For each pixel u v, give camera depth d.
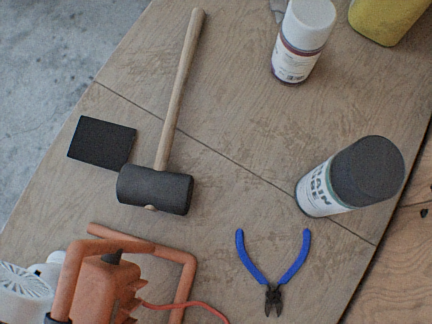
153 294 0.496
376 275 0.485
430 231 0.402
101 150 0.523
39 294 0.339
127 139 0.526
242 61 0.565
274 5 0.572
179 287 0.484
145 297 0.495
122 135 0.528
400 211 0.523
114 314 0.328
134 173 0.475
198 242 0.511
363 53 0.571
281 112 0.549
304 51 0.445
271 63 0.545
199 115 0.547
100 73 0.560
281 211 0.520
